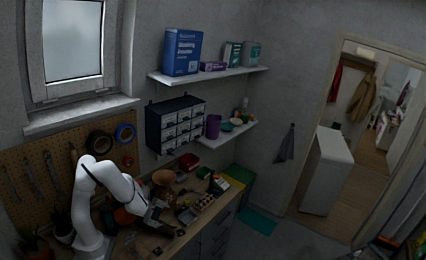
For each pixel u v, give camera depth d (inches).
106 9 30.86
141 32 35.68
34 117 23.92
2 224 18.85
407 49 52.99
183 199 47.31
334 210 100.11
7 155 19.12
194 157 59.76
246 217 86.69
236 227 80.85
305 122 73.80
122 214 37.56
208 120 58.95
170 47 38.28
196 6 45.21
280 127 78.89
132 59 36.15
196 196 49.28
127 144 40.46
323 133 101.92
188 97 52.37
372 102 127.82
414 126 126.24
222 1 52.16
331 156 82.64
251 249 72.42
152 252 32.79
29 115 23.88
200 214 44.49
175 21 41.80
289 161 80.65
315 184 87.26
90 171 23.78
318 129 105.34
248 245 73.87
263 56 75.01
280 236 80.58
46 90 26.10
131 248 28.94
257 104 81.05
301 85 71.22
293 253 73.62
